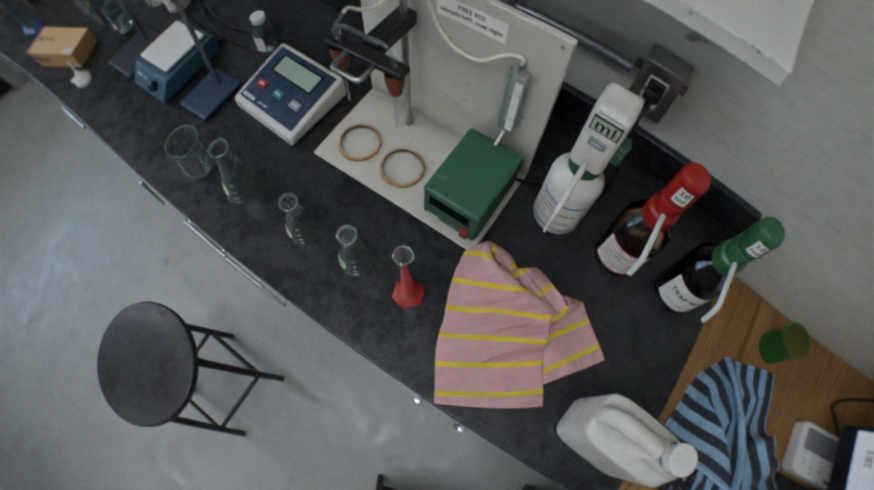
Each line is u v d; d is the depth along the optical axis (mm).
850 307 774
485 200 740
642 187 875
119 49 994
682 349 771
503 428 727
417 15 655
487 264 759
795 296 875
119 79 958
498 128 789
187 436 1518
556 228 812
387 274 807
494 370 754
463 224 771
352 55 605
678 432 857
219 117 911
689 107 705
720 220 845
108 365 972
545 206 778
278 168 871
